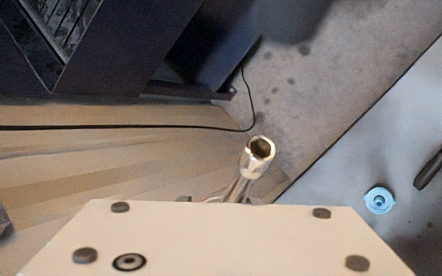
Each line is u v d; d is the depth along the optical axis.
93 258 0.077
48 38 0.881
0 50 0.724
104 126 0.703
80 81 0.762
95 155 0.725
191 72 1.385
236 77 1.477
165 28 0.828
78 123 0.776
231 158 1.216
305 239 0.092
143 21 0.759
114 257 0.080
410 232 0.410
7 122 0.633
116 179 0.735
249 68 1.446
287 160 1.387
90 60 0.736
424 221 0.402
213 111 1.402
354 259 0.079
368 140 0.430
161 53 0.892
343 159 0.446
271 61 1.398
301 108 1.349
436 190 0.395
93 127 0.677
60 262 0.077
